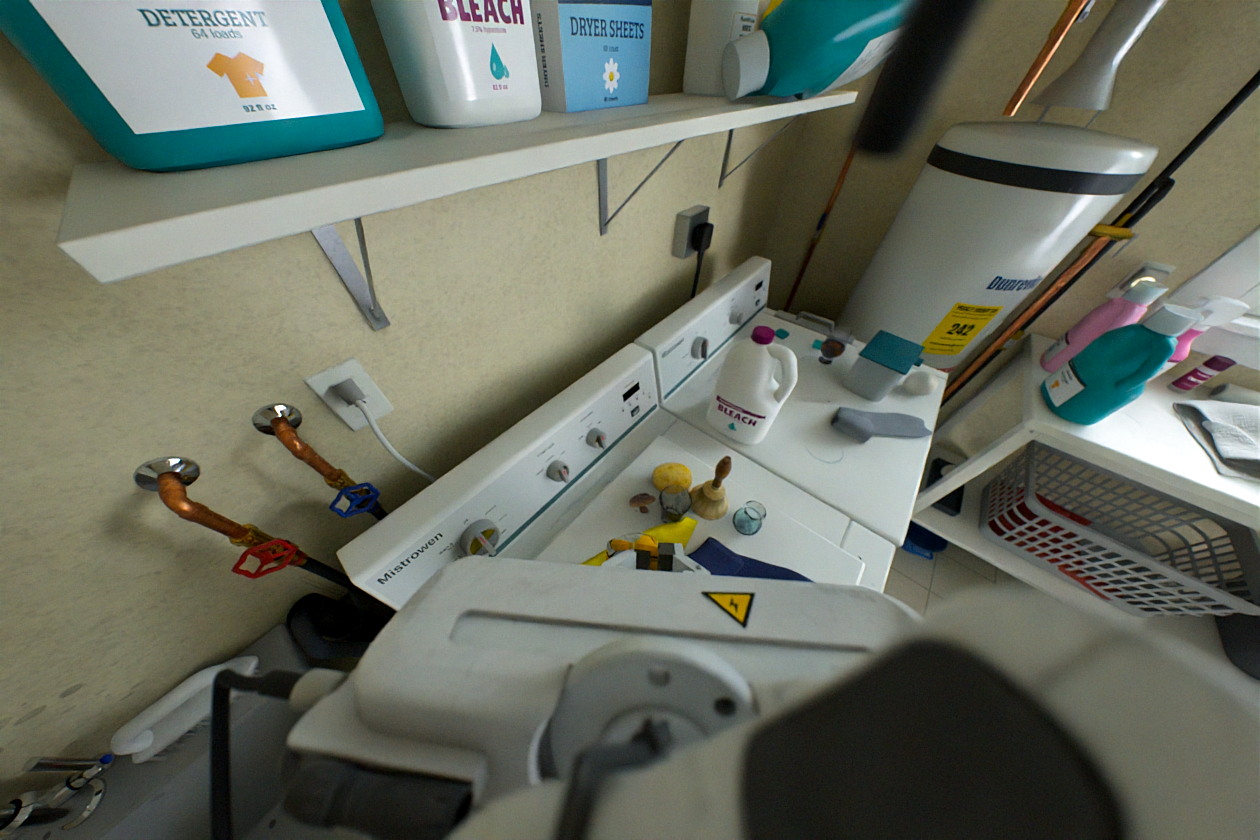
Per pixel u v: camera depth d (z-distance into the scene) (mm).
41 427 293
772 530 619
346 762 79
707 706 83
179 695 446
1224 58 685
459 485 523
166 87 193
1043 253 782
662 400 865
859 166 1194
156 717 432
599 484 711
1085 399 805
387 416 555
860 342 1062
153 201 171
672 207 870
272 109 227
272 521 494
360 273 426
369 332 472
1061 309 1063
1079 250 972
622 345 1025
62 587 351
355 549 453
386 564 449
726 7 528
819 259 1448
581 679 86
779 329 1079
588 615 116
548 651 103
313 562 513
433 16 275
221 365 370
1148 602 984
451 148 261
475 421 715
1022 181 712
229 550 467
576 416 637
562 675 91
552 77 413
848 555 586
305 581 587
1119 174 657
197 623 480
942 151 828
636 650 85
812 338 1077
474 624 113
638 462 725
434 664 93
